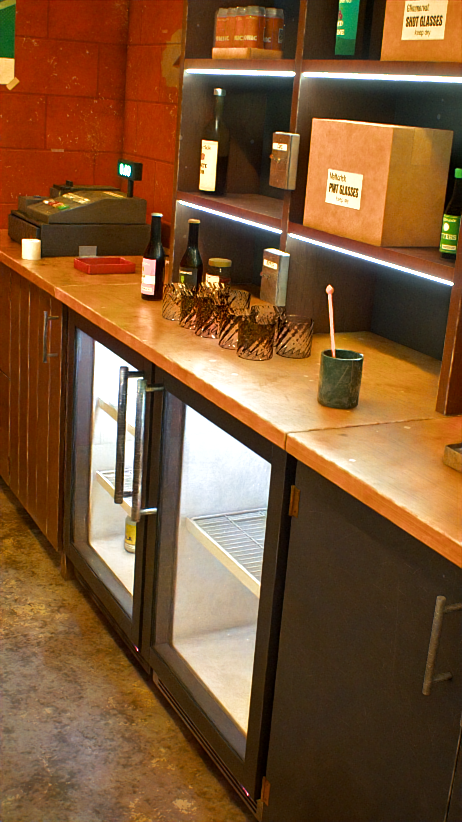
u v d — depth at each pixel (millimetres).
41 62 3715
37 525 3476
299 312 2422
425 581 1446
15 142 3762
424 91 2271
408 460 1631
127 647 2759
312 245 2382
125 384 2335
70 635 2797
